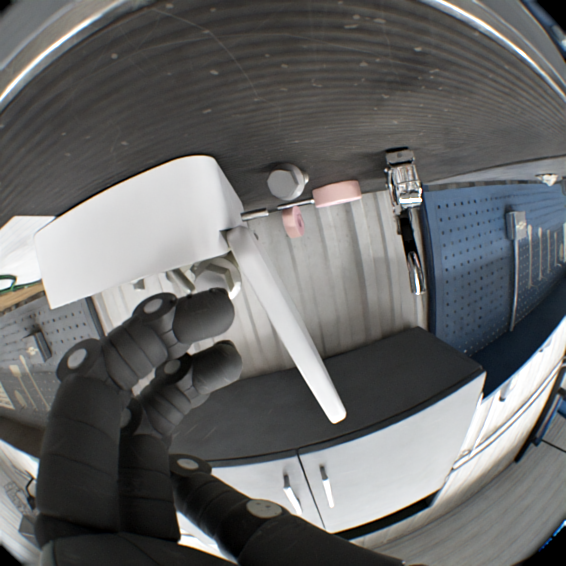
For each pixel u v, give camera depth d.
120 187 0.092
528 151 0.128
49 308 0.557
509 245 0.646
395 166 0.153
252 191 0.229
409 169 0.149
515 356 0.511
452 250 0.573
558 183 0.610
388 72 0.050
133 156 0.075
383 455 0.359
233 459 0.355
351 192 0.288
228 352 0.094
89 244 0.096
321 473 0.336
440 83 0.052
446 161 0.214
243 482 0.347
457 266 0.583
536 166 0.216
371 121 0.095
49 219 0.089
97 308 0.566
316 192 0.307
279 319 0.108
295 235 0.481
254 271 0.103
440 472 0.420
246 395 0.549
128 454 0.054
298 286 0.612
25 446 0.452
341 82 0.058
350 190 0.287
